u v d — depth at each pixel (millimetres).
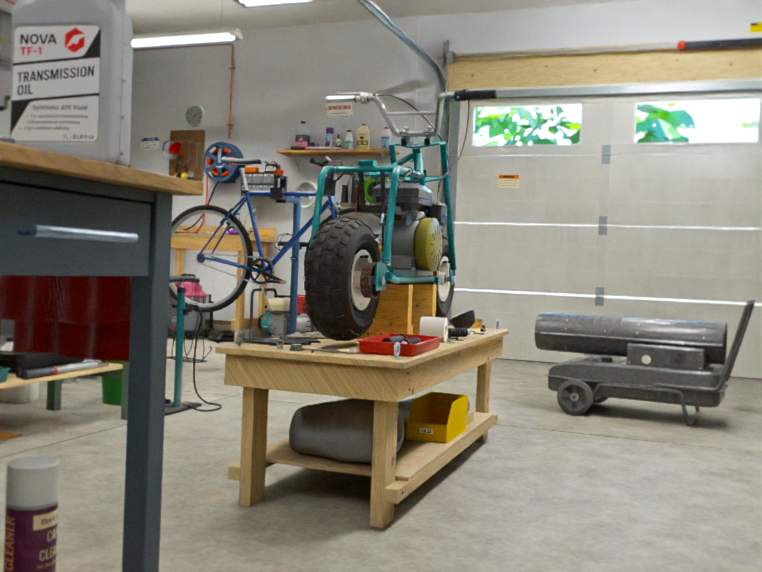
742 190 5749
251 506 2281
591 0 6072
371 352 2212
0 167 849
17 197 871
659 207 5941
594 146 6100
